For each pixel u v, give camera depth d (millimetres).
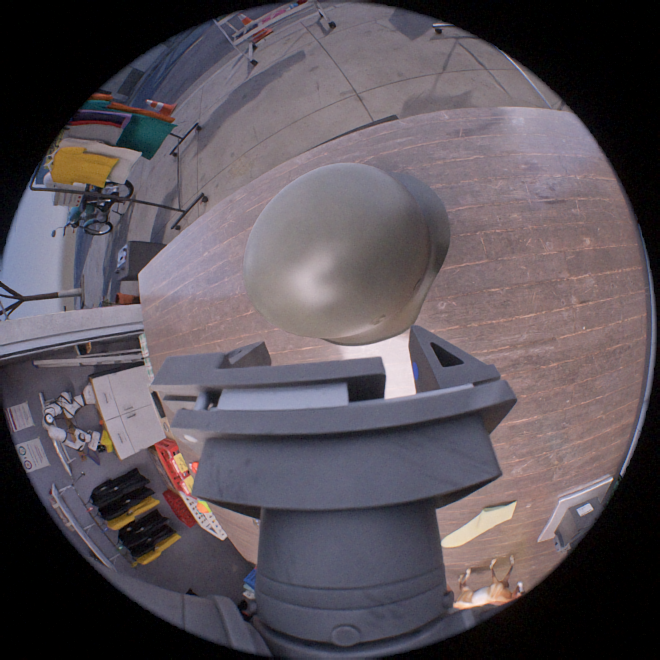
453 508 294
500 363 251
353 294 183
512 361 242
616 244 126
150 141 1146
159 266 547
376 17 584
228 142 1350
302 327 215
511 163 194
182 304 506
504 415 53
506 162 197
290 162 336
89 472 1192
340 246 165
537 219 196
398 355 311
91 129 491
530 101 455
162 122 1047
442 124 223
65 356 1317
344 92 930
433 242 236
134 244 1234
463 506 285
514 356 241
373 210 159
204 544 2024
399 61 720
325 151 307
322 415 55
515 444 244
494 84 525
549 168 164
